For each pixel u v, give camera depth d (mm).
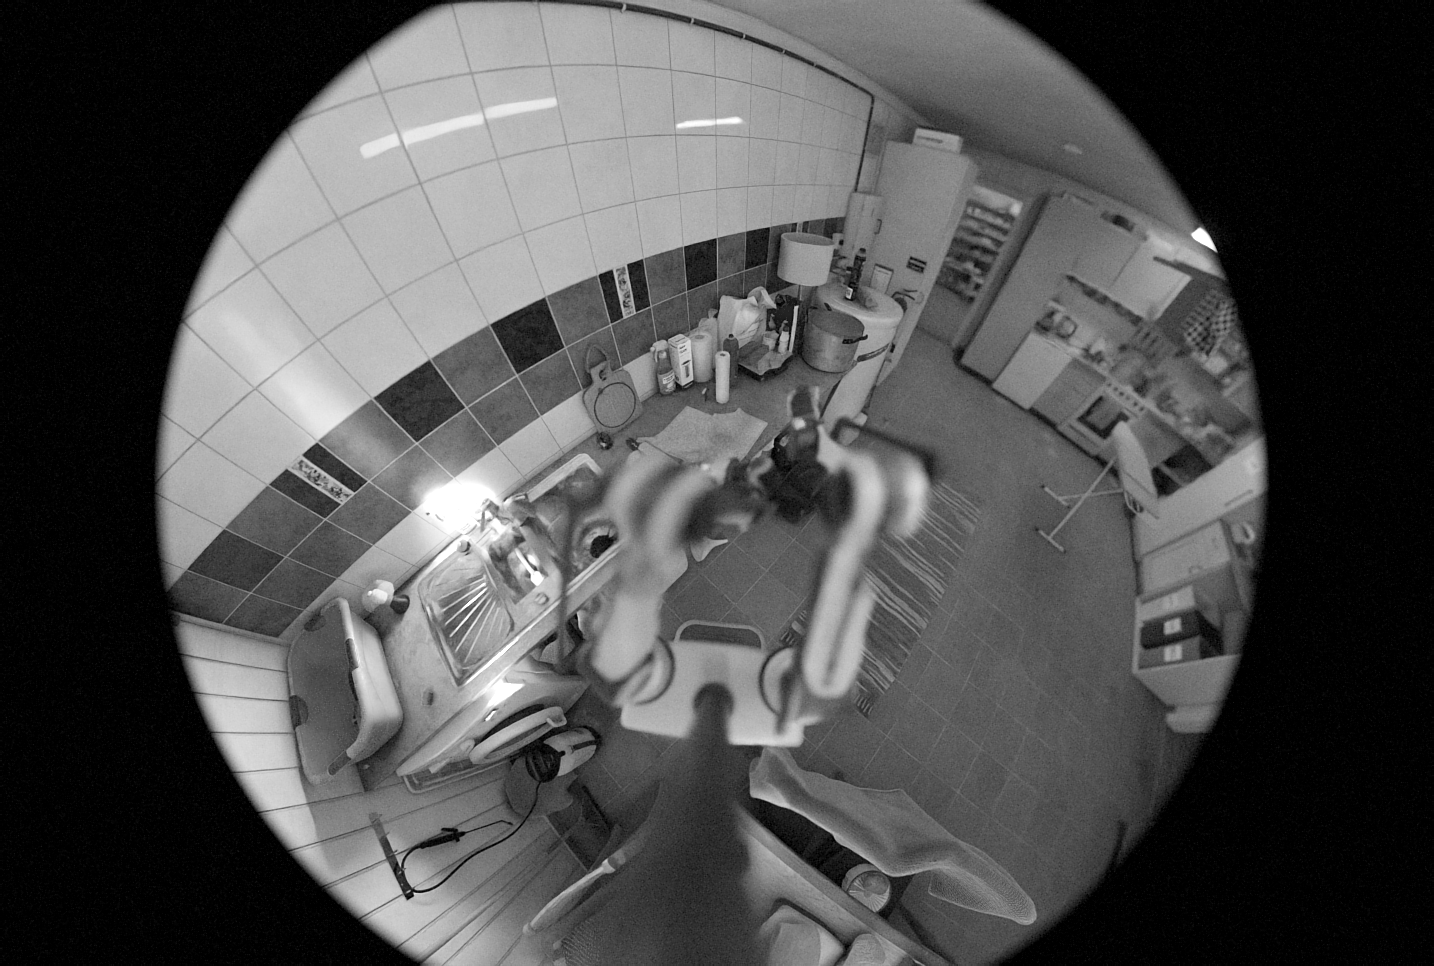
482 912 407
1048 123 631
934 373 3095
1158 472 1827
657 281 1059
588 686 1504
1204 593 951
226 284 206
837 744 1305
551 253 726
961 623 1604
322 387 459
